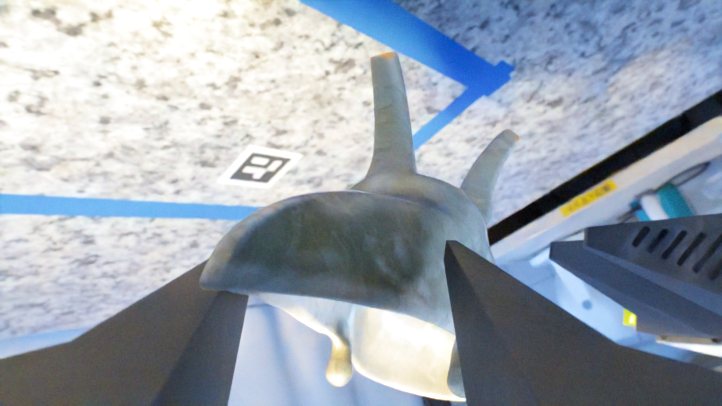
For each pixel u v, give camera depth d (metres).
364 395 0.900
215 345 0.076
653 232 0.128
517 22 0.360
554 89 0.485
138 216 0.411
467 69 0.392
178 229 0.459
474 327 0.080
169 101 0.301
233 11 0.258
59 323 0.562
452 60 0.373
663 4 0.415
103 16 0.233
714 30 0.498
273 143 0.386
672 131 1.410
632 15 0.412
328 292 0.085
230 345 0.085
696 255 0.123
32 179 0.320
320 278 0.085
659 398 0.055
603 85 0.520
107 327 0.067
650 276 0.130
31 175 0.316
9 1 0.211
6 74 0.243
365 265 0.093
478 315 0.078
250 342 0.782
